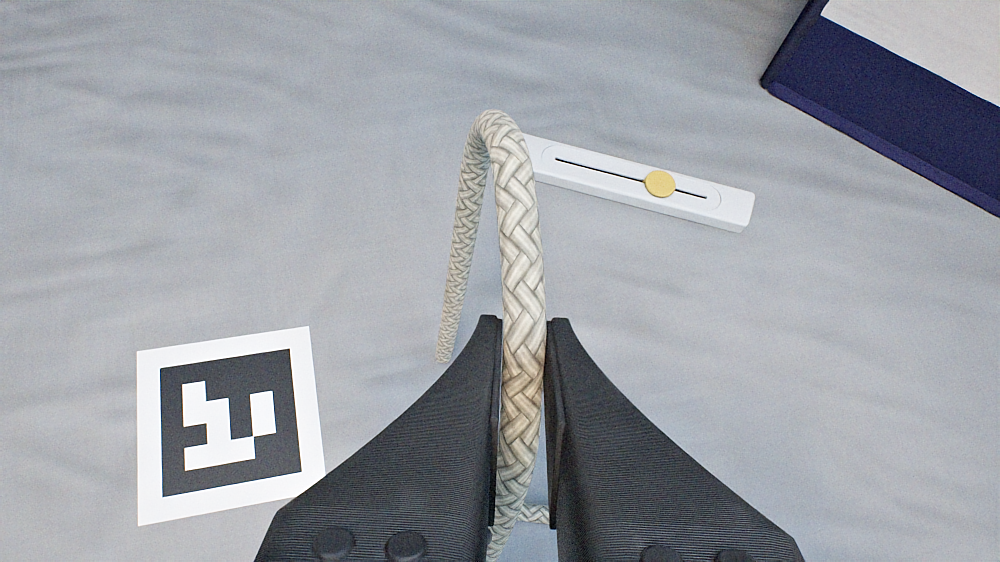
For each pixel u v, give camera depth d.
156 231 0.389
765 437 0.373
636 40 0.485
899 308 0.415
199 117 0.423
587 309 0.395
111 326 0.364
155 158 0.409
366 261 0.394
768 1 0.514
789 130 0.465
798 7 0.515
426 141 0.432
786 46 0.442
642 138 0.450
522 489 0.153
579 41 0.480
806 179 0.449
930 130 0.436
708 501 0.085
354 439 0.352
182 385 0.354
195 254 0.386
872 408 0.386
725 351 0.392
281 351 0.367
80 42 0.438
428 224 0.408
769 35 0.500
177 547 0.323
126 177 0.401
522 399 0.140
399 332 0.378
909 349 0.404
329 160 0.420
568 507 0.094
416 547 0.076
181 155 0.411
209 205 0.399
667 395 0.378
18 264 0.373
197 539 0.325
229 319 0.372
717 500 0.086
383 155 0.425
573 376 0.118
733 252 0.420
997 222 0.449
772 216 0.434
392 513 0.082
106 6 0.452
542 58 0.470
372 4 0.475
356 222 0.404
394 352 0.373
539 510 0.338
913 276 0.426
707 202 0.421
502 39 0.474
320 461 0.345
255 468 0.341
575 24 0.486
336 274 0.389
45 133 0.408
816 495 0.363
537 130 0.444
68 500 0.327
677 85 0.472
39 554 0.316
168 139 0.415
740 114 0.466
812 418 0.380
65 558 0.317
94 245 0.382
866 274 0.423
